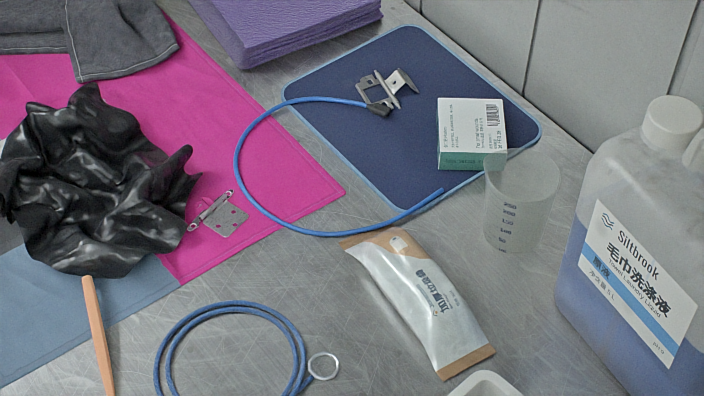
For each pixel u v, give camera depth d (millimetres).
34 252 1065
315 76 1240
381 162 1153
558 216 1111
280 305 1034
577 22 1136
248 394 970
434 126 1189
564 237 1093
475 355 997
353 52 1268
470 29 1304
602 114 1175
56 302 1033
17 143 1093
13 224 1096
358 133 1181
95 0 1276
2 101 1212
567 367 992
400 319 1025
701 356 845
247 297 1040
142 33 1275
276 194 1126
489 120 1153
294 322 1022
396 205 1113
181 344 1004
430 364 993
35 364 988
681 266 820
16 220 1053
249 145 1172
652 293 869
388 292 1019
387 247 1025
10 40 1274
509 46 1255
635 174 851
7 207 1056
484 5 1257
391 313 1030
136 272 1058
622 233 874
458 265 1068
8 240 1082
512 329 1019
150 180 1068
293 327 1012
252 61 1247
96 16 1262
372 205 1118
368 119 1195
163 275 1056
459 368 987
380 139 1175
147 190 1065
